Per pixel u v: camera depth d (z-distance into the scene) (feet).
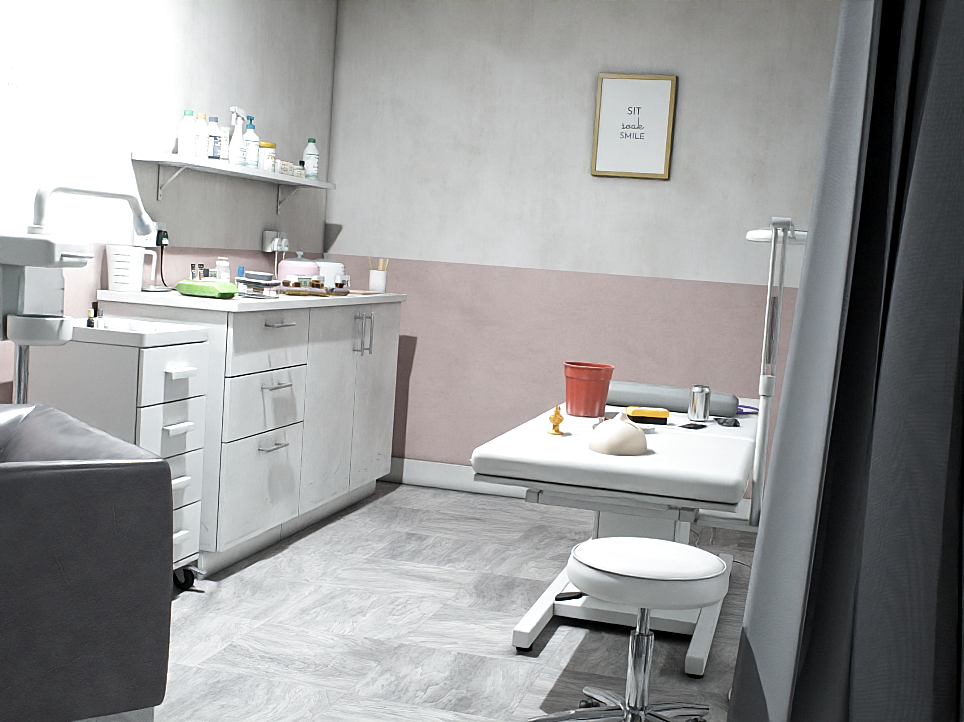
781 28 16.669
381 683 10.060
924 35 6.976
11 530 6.166
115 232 13.062
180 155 13.073
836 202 7.482
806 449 7.634
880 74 7.335
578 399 12.255
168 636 6.770
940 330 7.310
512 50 17.676
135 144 13.284
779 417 7.918
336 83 18.424
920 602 7.411
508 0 17.639
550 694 10.079
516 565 14.177
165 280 14.160
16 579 6.204
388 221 18.360
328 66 18.191
